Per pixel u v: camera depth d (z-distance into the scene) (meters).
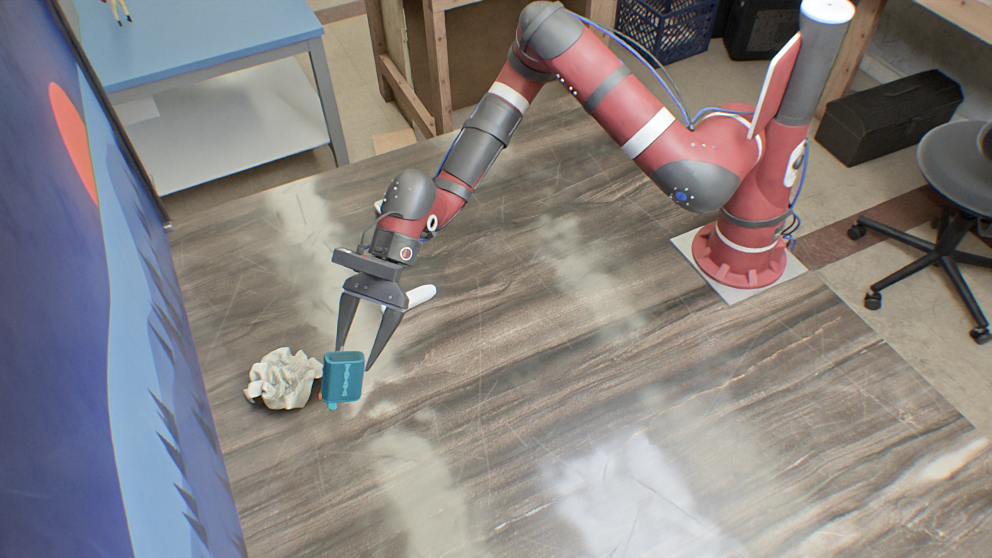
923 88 2.830
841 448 1.315
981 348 2.292
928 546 1.196
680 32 3.265
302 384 1.378
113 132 1.500
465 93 3.053
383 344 1.310
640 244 1.661
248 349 1.489
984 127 1.814
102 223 1.064
